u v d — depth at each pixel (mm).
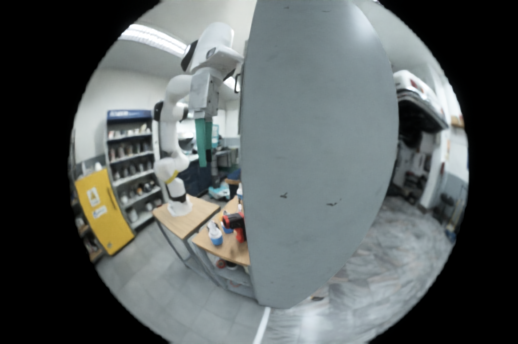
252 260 254
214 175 2181
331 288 601
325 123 135
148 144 1177
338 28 71
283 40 107
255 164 174
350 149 136
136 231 807
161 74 1037
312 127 141
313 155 151
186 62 160
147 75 801
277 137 156
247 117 157
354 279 610
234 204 769
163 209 589
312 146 148
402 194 1991
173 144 503
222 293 578
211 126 236
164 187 1462
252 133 162
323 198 164
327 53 100
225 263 562
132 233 690
